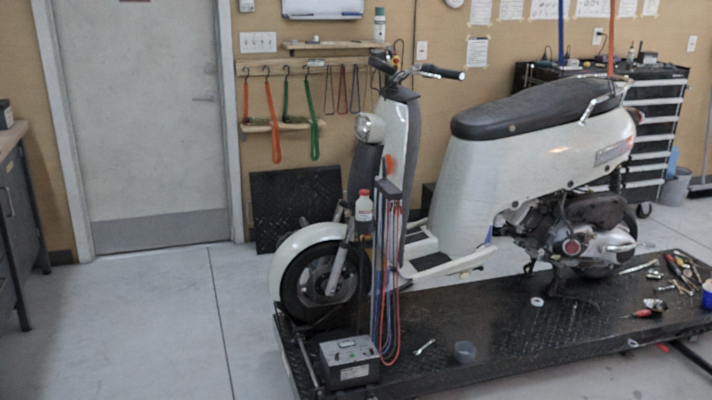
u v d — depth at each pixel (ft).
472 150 7.762
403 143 7.084
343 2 10.932
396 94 7.341
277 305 7.925
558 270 9.123
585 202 8.407
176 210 11.590
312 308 7.995
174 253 11.630
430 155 12.810
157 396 7.768
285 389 7.946
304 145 11.774
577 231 8.538
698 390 8.088
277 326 8.286
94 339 8.919
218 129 11.264
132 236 11.493
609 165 8.235
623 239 8.784
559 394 7.958
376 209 6.676
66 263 11.089
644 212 13.603
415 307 8.819
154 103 10.707
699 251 12.169
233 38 10.570
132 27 10.125
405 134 7.044
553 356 7.959
